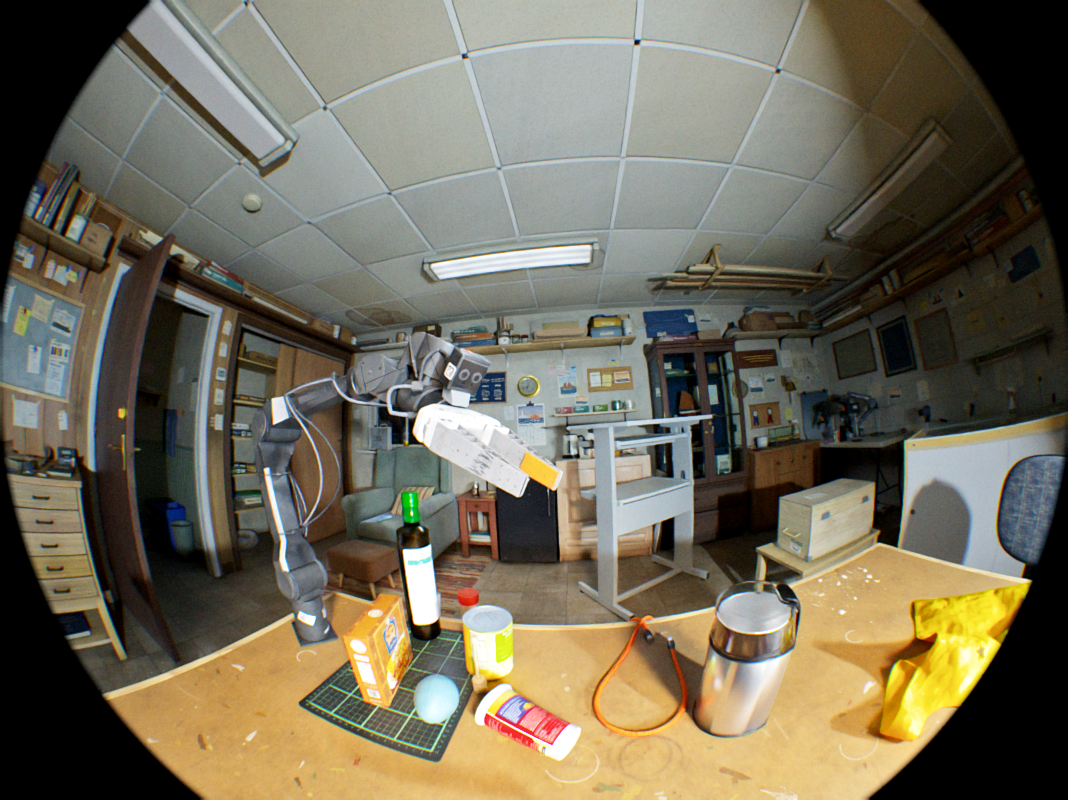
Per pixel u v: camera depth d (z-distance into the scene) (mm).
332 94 692
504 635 342
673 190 1400
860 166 811
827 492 1037
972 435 335
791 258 1913
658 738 172
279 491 400
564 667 344
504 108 934
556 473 264
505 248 1915
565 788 118
